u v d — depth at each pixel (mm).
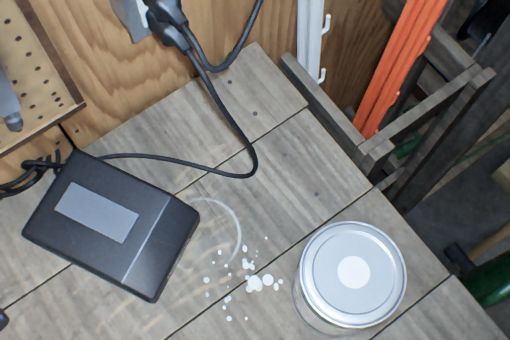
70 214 658
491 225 1650
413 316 681
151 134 762
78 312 682
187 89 785
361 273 573
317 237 592
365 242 584
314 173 743
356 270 574
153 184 738
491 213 1662
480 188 1689
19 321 678
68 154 774
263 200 730
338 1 913
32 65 548
